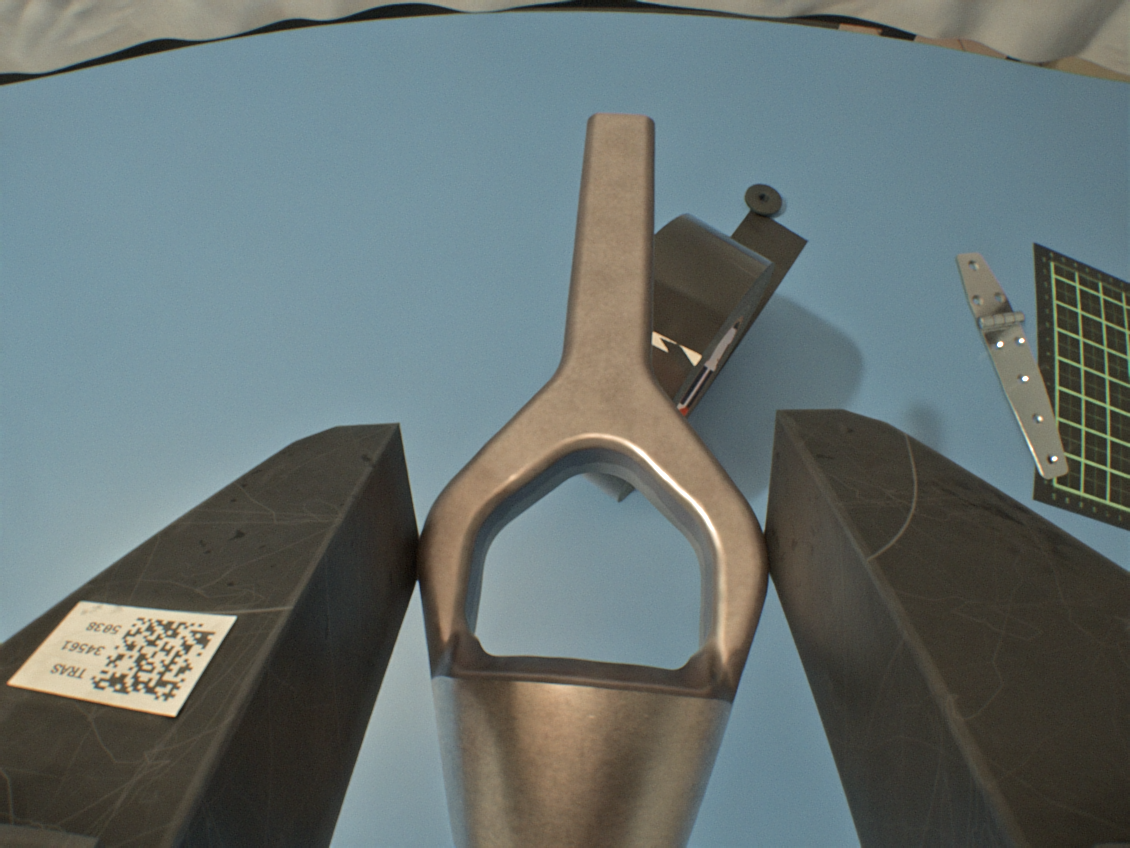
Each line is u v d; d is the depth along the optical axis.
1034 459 0.388
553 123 0.499
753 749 0.337
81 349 0.440
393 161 0.490
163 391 0.425
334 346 0.433
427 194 0.476
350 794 0.332
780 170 0.478
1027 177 0.480
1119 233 0.459
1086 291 0.435
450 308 0.440
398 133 0.501
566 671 0.078
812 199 0.468
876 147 0.488
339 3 0.548
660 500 0.108
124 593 0.060
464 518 0.101
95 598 0.059
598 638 0.363
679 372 0.269
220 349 0.435
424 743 0.343
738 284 0.278
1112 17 0.497
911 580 0.056
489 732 0.076
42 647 0.051
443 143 0.495
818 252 0.451
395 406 0.416
